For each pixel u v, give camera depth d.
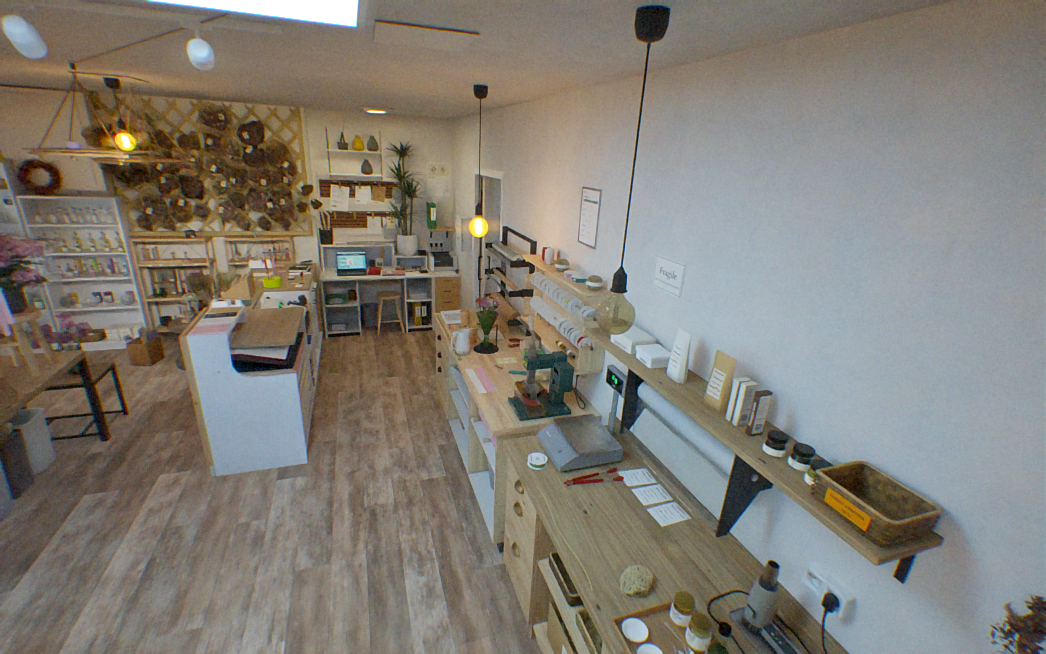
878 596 1.291
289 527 3.016
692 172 1.874
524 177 3.691
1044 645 0.973
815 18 1.212
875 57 1.201
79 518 2.999
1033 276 0.949
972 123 1.024
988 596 1.056
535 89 2.834
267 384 3.327
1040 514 0.964
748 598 1.519
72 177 4.817
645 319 2.256
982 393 1.041
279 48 1.987
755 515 1.689
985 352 1.031
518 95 3.176
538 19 1.354
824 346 1.390
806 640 1.497
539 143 3.352
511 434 2.605
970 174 1.034
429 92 3.276
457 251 6.340
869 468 1.252
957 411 1.087
